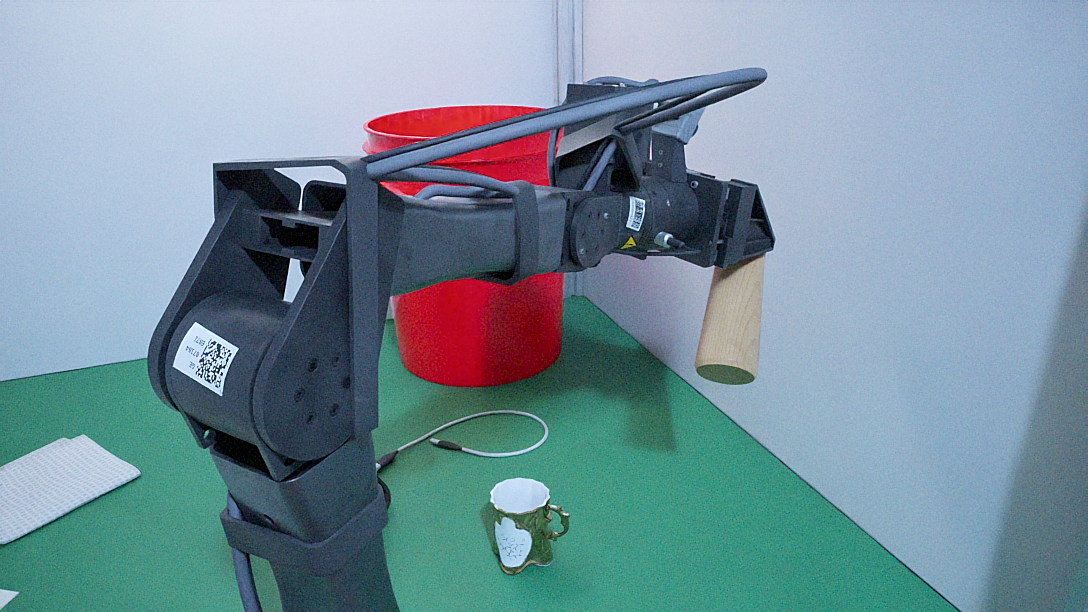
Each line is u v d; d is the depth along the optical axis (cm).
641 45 110.9
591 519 85.1
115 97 111.1
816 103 78.8
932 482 72.3
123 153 114.0
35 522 85.3
